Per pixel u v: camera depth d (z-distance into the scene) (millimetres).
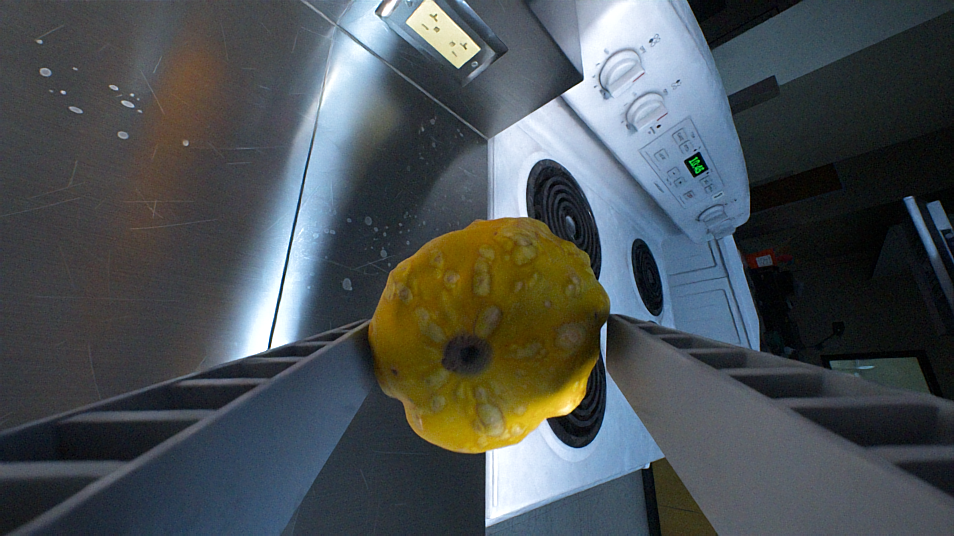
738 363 67
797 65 2190
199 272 220
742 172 728
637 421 652
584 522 2002
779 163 2973
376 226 324
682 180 699
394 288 80
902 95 2298
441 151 414
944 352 4107
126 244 198
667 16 433
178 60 237
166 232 212
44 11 195
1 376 159
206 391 56
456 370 75
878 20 1976
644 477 2661
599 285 99
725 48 2520
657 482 2551
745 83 2370
